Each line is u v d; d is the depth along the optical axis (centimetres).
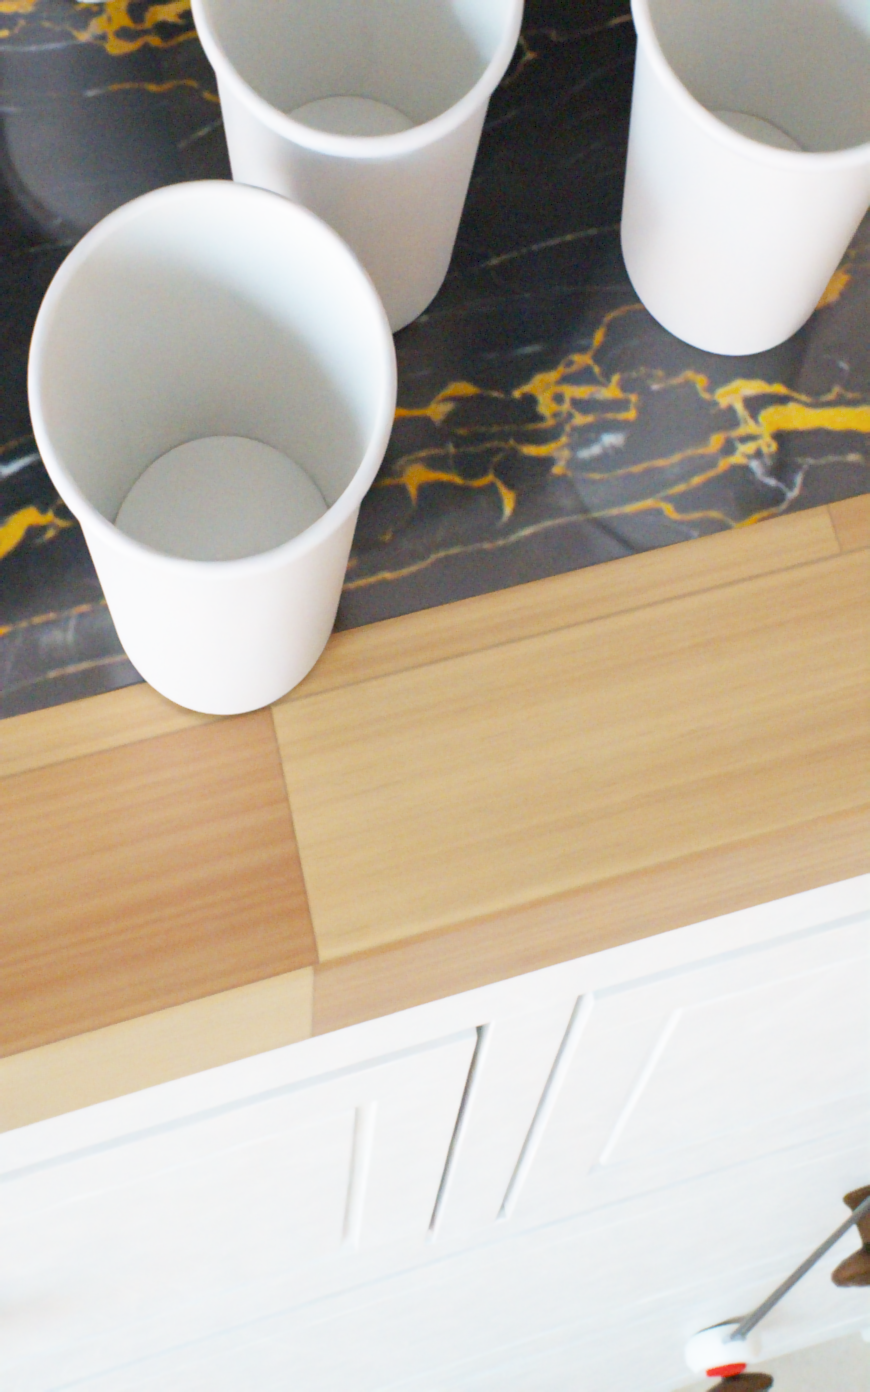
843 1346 129.8
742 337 38.0
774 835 35.2
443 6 36.9
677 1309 87.7
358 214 34.4
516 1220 61.3
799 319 38.4
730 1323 96.6
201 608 30.9
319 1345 68.1
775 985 47.2
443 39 37.4
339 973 34.2
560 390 38.1
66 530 36.2
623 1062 48.8
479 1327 75.3
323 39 38.4
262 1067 38.7
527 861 34.6
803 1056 54.2
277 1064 40.7
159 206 31.7
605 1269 73.2
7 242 38.5
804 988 48.2
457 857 34.5
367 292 31.3
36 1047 32.8
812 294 37.6
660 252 37.1
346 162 33.1
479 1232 61.1
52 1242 46.3
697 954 43.3
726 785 35.4
